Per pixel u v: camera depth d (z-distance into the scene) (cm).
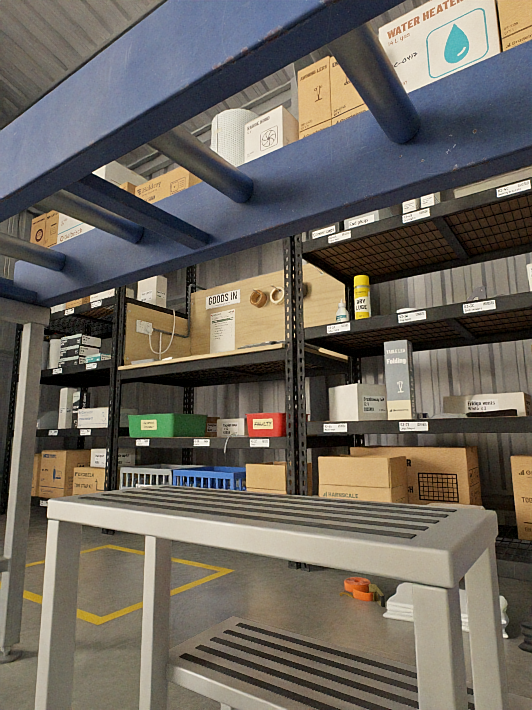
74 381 367.9
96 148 56.5
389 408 175.1
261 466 200.0
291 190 77.4
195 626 126.9
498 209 171.3
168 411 360.9
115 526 44.1
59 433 285.9
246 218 82.4
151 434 243.4
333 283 254.6
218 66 44.2
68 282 113.7
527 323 187.4
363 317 187.5
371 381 267.2
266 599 147.1
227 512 40.4
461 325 180.7
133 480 242.9
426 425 158.5
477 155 60.3
